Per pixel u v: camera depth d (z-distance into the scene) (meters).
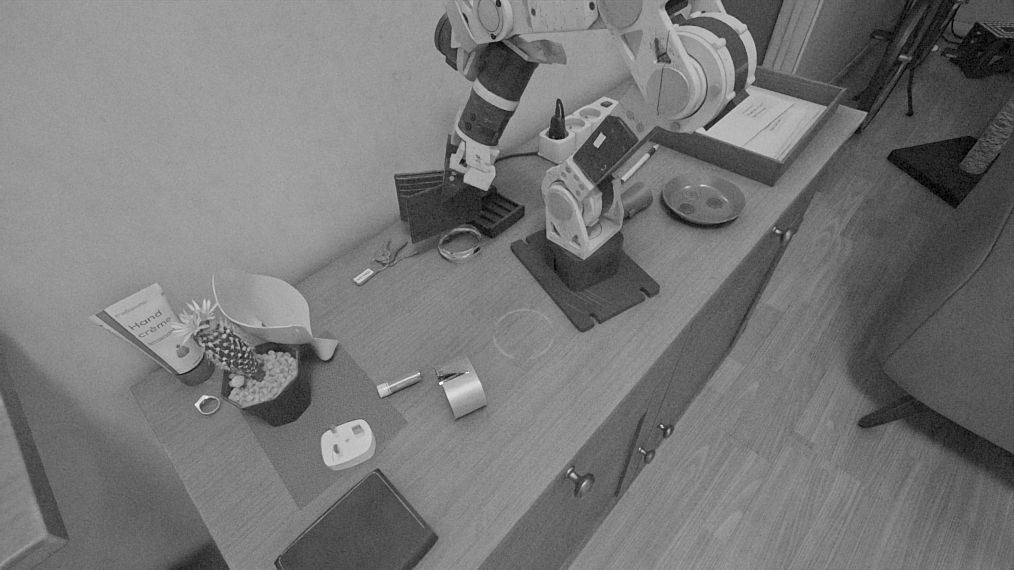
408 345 0.574
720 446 1.344
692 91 0.352
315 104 0.561
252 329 0.448
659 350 0.557
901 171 2.179
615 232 0.596
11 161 0.395
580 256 0.569
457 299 0.621
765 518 1.214
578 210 0.529
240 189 0.545
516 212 0.705
